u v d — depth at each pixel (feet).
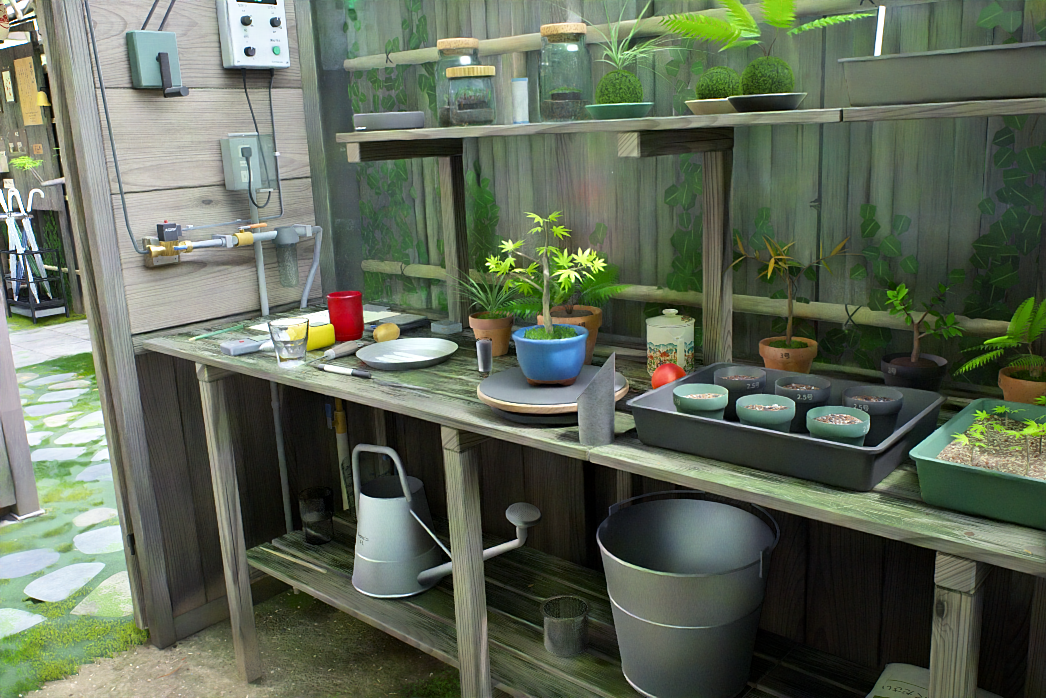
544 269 4.653
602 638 5.528
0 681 7.138
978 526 3.217
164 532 7.537
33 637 7.753
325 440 8.649
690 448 4.004
